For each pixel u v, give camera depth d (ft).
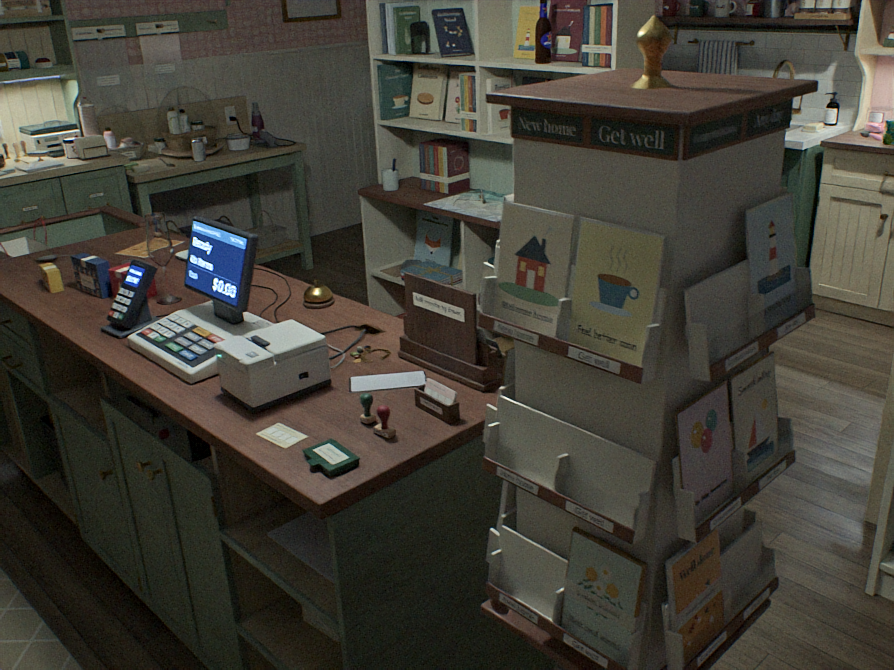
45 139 14.973
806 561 8.864
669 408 3.910
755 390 4.306
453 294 5.980
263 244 17.571
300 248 17.886
